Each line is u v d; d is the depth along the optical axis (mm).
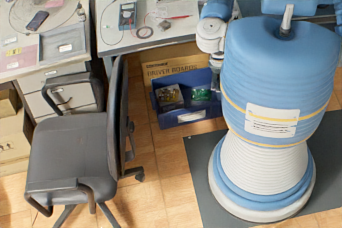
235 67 1856
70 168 2283
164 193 2797
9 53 2172
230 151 2502
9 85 2193
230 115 2129
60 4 2341
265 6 1730
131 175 2716
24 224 2578
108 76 2387
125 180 2793
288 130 2107
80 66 2292
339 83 3320
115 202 2727
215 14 1893
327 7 2502
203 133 2997
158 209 2750
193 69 3065
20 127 2395
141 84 3092
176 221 2737
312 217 2871
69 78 2240
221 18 1903
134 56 3184
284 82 1835
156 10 2331
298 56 1792
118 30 2254
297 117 2026
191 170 2880
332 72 1924
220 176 2679
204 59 3009
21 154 2553
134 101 3029
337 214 2902
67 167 2282
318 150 3064
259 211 2699
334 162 3045
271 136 2143
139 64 3160
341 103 3249
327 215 2890
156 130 2962
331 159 3050
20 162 2613
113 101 1863
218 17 1902
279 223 2825
